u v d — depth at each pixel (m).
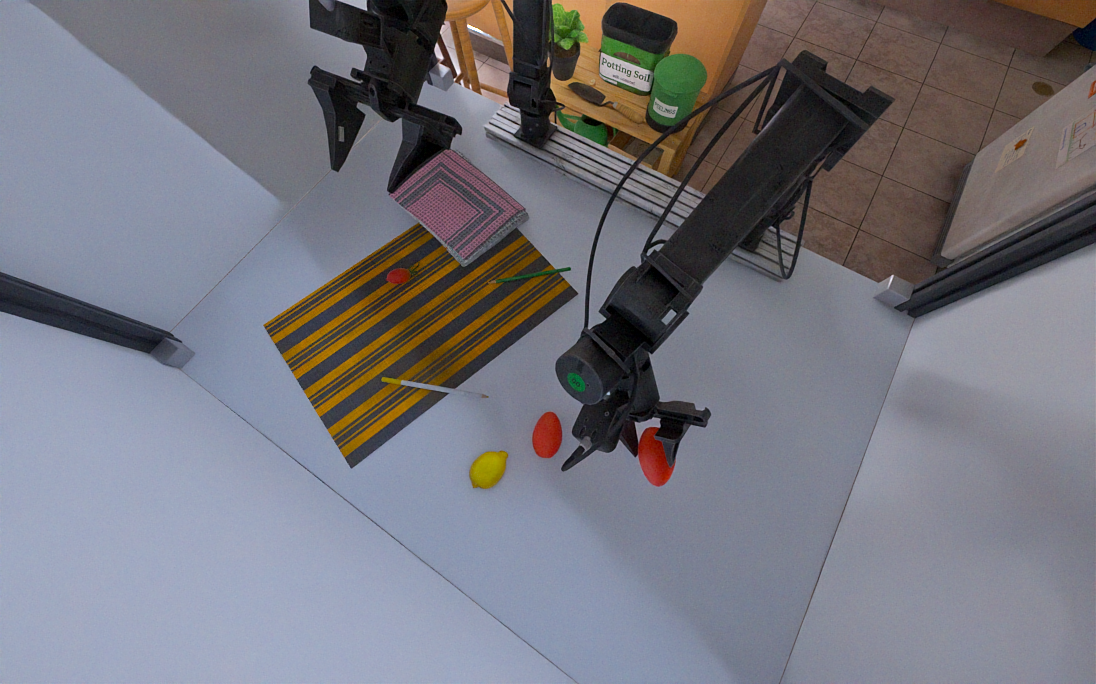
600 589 0.594
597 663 0.564
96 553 0.282
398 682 0.348
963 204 1.566
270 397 0.704
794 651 0.559
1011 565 0.379
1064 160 1.205
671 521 0.622
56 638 0.220
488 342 0.724
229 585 0.331
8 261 0.523
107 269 0.619
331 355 0.724
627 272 0.391
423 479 0.652
